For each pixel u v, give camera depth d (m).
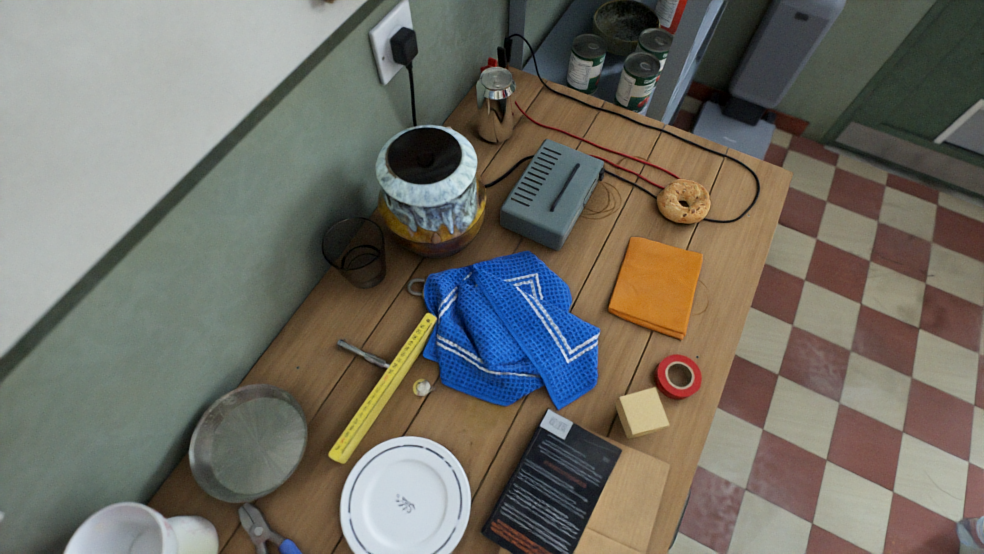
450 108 0.935
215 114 0.477
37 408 0.441
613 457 0.638
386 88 0.717
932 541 1.398
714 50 1.966
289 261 0.691
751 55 1.728
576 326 0.720
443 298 0.730
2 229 0.356
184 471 0.653
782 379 1.612
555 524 0.605
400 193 0.639
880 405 1.574
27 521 0.482
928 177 1.972
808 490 1.460
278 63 0.519
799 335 1.681
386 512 0.624
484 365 0.692
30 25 0.318
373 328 0.746
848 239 1.857
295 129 0.586
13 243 0.366
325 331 0.743
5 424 0.420
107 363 0.489
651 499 0.637
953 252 1.834
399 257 0.801
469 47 0.894
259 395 0.681
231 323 0.636
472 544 0.617
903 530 1.411
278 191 0.607
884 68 1.718
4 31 0.307
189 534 0.573
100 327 0.464
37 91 0.338
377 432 0.678
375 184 0.811
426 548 0.602
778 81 1.757
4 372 0.401
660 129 0.923
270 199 0.600
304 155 0.621
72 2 0.333
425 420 0.685
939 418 1.556
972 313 1.722
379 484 0.639
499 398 0.696
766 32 1.640
